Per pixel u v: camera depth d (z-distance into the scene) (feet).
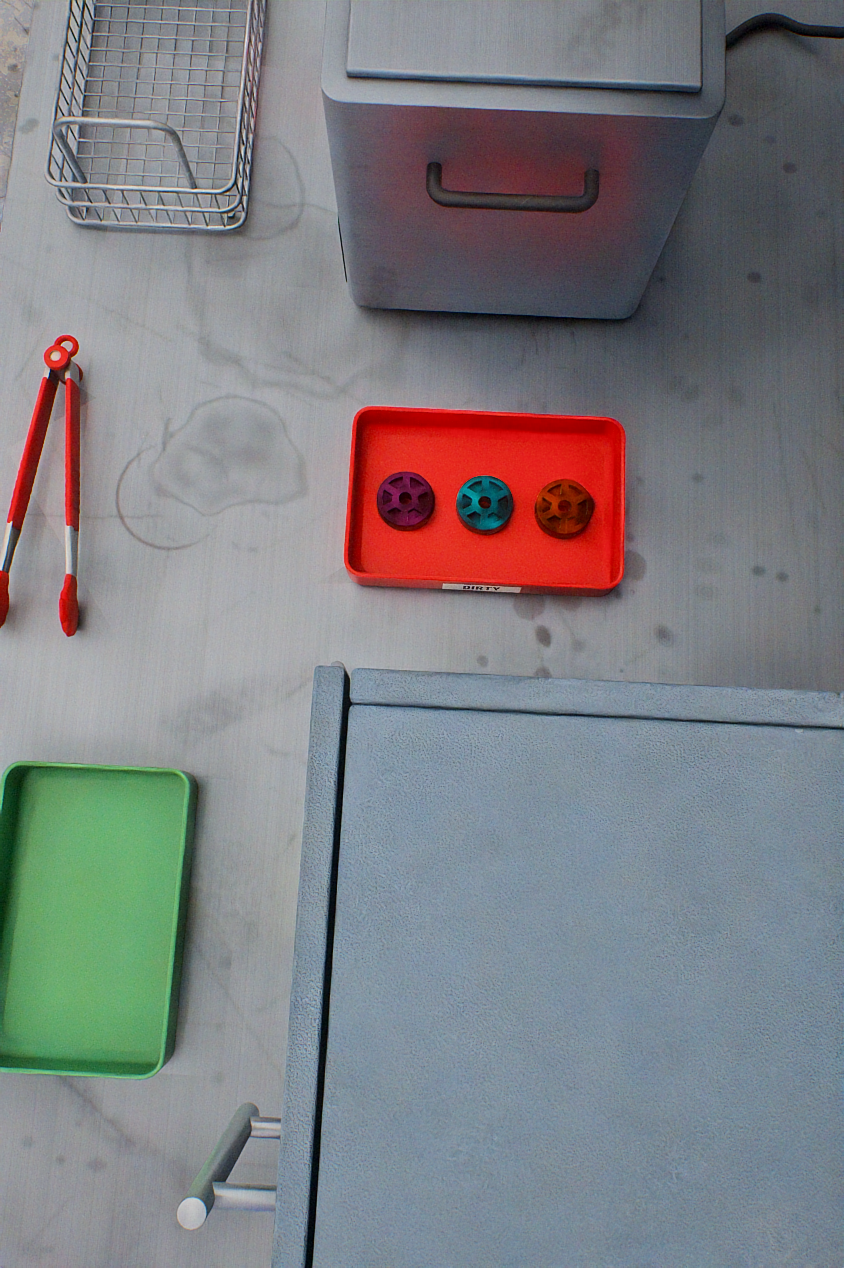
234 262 2.197
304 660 2.029
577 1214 1.114
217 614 2.047
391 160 1.645
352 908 1.177
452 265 1.950
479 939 1.170
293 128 2.260
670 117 1.511
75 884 1.935
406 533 2.069
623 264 1.915
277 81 2.283
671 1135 1.130
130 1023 1.887
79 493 2.064
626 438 2.120
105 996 1.896
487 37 1.514
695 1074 1.142
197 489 2.097
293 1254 1.106
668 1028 1.151
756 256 2.201
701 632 2.040
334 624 2.043
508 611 2.048
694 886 1.182
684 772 1.207
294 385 2.142
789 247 2.205
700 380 2.145
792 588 2.058
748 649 2.034
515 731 1.216
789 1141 1.129
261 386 2.142
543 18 1.520
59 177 2.142
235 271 2.193
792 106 2.272
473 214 1.781
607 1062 1.144
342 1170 1.122
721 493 2.097
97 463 2.108
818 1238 1.110
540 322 2.170
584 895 1.180
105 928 1.919
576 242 1.850
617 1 1.526
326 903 1.179
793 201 2.226
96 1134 1.859
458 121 1.544
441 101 1.512
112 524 2.083
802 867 1.186
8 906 1.920
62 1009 1.891
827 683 2.021
